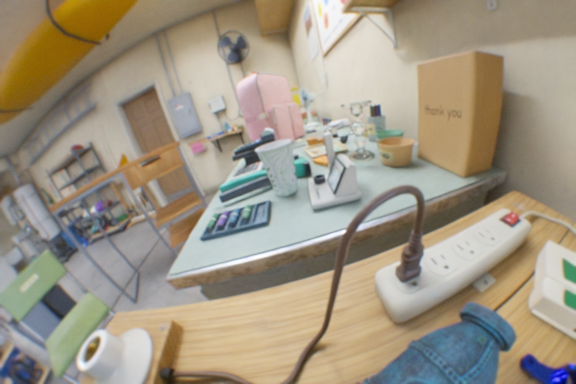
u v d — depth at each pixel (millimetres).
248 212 312
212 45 1842
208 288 268
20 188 1246
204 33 1730
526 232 137
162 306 974
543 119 170
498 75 189
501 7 144
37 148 1425
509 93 217
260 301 188
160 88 1917
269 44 2010
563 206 165
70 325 375
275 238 256
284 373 118
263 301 188
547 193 195
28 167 1437
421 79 308
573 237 116
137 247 1784
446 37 292
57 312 594
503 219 158
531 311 91
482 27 201
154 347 122
